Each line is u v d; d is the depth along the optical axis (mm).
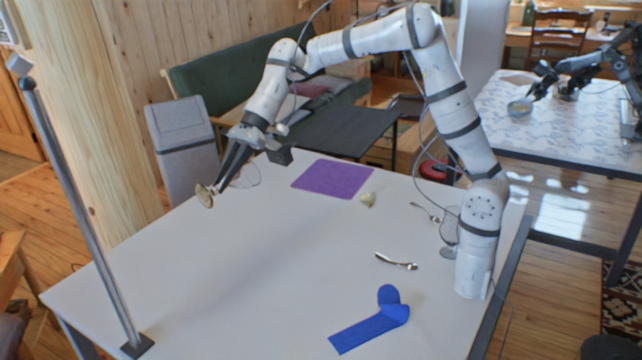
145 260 1290
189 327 1058
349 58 950
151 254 1313
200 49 3394
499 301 1084
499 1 2660
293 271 1216
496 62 3090
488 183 948
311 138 2100
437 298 1100
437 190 1548
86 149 1468
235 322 1065
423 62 938
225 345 1006
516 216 1388
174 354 990
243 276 1209
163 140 2454
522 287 2237
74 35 1293
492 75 3064
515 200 2939
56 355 2005
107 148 1487
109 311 1116
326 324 1046
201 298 1142
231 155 983
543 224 2690
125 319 947
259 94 978
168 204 3118
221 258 1281
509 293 2206
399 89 5064
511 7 4464
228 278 1204
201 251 1314
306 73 1016
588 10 4121
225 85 3209
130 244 1362
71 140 1447
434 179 2462
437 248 1271
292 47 986
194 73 2980
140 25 2878
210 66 3091
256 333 1033
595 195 2940
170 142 2464
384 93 4966
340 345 986
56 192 3354
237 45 3363
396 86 5122
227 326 1056
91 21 1317
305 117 3305
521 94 2707
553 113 2418
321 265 1232
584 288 2205
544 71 2209
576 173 3208
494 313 1051
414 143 2720
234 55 3287
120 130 1500
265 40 3582
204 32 3389
